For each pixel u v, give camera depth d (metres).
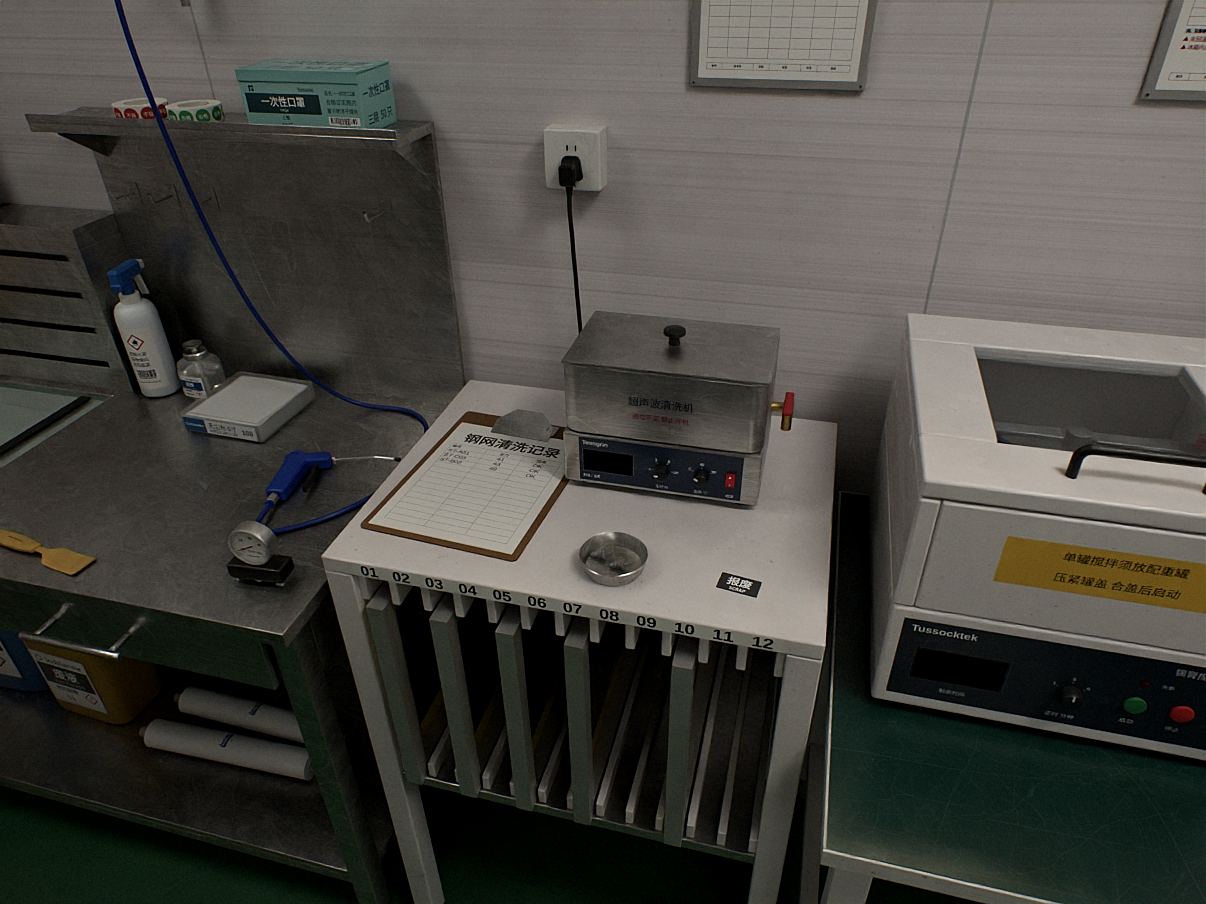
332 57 1.244
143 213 1.470
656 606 0.957
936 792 0.893
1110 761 0.922
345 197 1.346
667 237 1.259
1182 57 0.968
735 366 1.033
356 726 1.670
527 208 1.293
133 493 1.302
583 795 1.163
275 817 1.503
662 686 1.377
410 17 1.182
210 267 1.495
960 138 1.082
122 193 1.458
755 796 1.203
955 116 1.070
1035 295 1.164
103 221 1.468
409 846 1.391
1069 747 0.939
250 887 1.576
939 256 1.169
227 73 1.303
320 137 1.178
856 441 1.362
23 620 1.209
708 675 1.401
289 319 1.512
